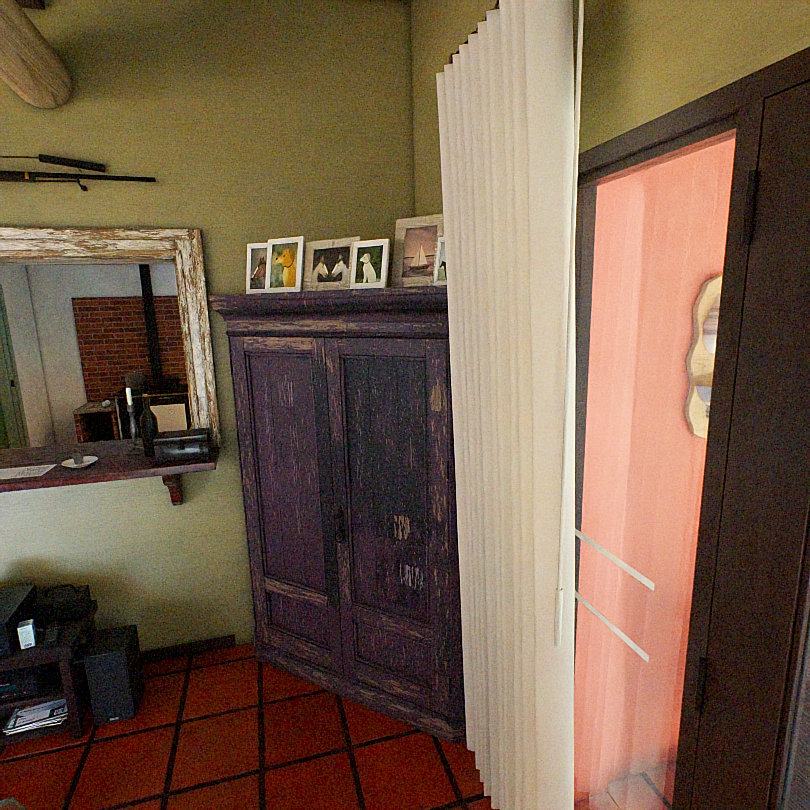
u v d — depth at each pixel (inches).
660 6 40.86
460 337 65.15
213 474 103.78
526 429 51.90
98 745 87.11
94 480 87.41
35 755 85.66
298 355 86.97
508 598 61.17
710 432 39.51
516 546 56.74
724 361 37.82
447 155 62.70
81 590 95.27
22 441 231.14
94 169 87.05
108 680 89.67
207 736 88.32
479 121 53.91
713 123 38.01
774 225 33.42
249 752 84.92
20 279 240.49
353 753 84.34
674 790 46.34
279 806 75.63
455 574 80.11
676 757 45.77
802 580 33.79
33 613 91.06
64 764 83.65
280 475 95.04
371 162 100.76
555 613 51.96
